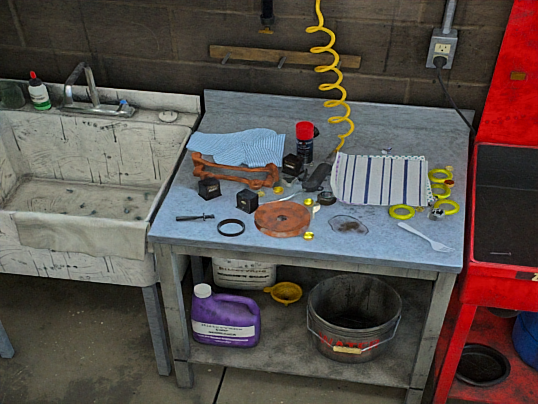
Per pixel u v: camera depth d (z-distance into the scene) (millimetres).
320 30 2265
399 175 2271
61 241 2226
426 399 2712
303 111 2454
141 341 2893
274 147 2364
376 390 2738
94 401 2708
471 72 2301
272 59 2319
